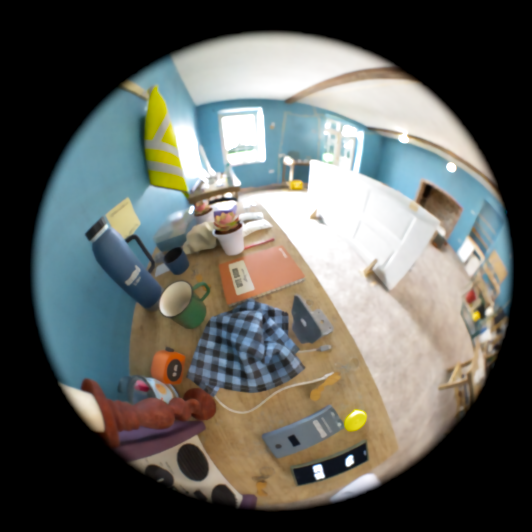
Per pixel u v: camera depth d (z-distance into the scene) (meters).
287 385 0.200
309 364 0.225
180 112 0.619
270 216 0.602
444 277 1.183
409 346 0.744
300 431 0.122
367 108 0.997
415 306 0.999
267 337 0.260
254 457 0.084
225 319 0.265
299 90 1.015
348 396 0.167
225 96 1.106
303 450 0.094
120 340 0.200
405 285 1.203
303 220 2.126
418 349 0.687
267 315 0.290
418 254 0.741
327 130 2.614
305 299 0.324
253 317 0.266
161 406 0.073
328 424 0.124
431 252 1.636
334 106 1.485
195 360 0.216
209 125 1.729
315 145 2.774
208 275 0.384
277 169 3.171
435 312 0.868
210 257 0.435
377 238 1.187
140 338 0.239
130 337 0.233
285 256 0.406
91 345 0.087
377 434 0.077
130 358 0.192
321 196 1.894
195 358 0.219
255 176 3.168
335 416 0.134
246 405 0.172
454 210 1.400
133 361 0.189
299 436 0.114
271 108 1.738
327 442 0.100
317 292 0.335
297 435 0.116
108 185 0.176
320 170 1.646
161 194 0.619
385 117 0.996
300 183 3.147
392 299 1.110
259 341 0.229
